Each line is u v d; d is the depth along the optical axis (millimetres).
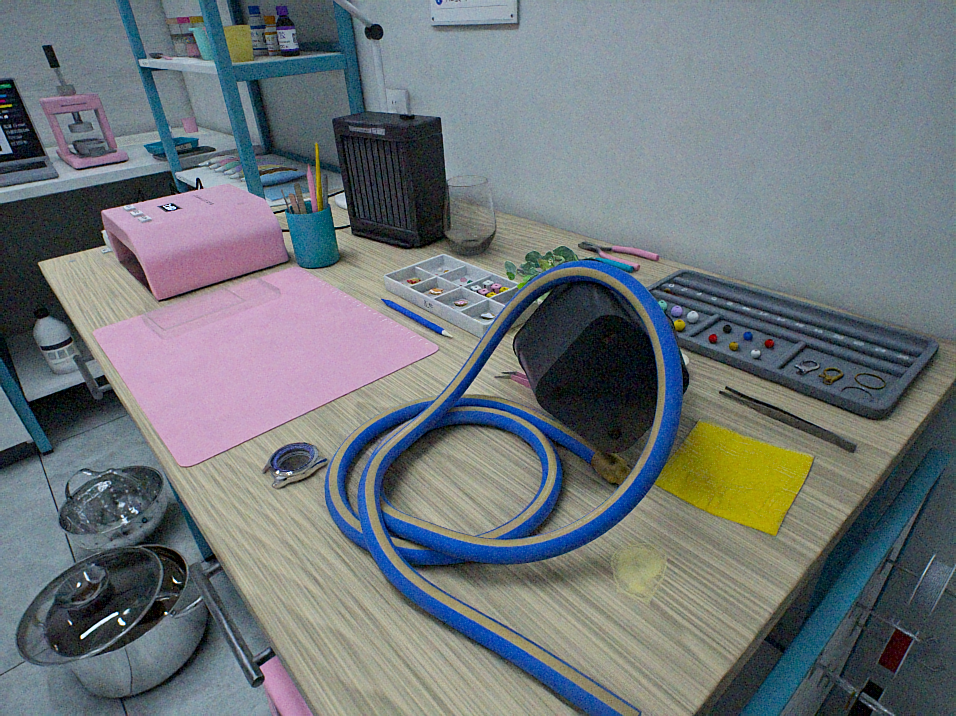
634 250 866
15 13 1783
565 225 988
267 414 570
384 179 925
